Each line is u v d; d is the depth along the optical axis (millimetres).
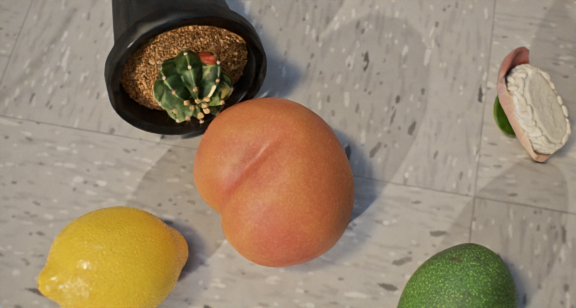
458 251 350
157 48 377
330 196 352
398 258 400
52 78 451
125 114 396
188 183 421
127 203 418
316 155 351
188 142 431
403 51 449
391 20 457
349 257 401
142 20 360
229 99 423
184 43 380
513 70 398
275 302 394
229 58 399
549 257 397
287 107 363
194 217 413
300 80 444
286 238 347
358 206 412
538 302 388
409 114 433
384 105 435
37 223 415
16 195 422
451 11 458
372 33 454
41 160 430
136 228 356
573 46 446
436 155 422
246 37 380
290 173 341
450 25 455
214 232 410
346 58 448
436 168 419
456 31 453
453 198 412
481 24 454
